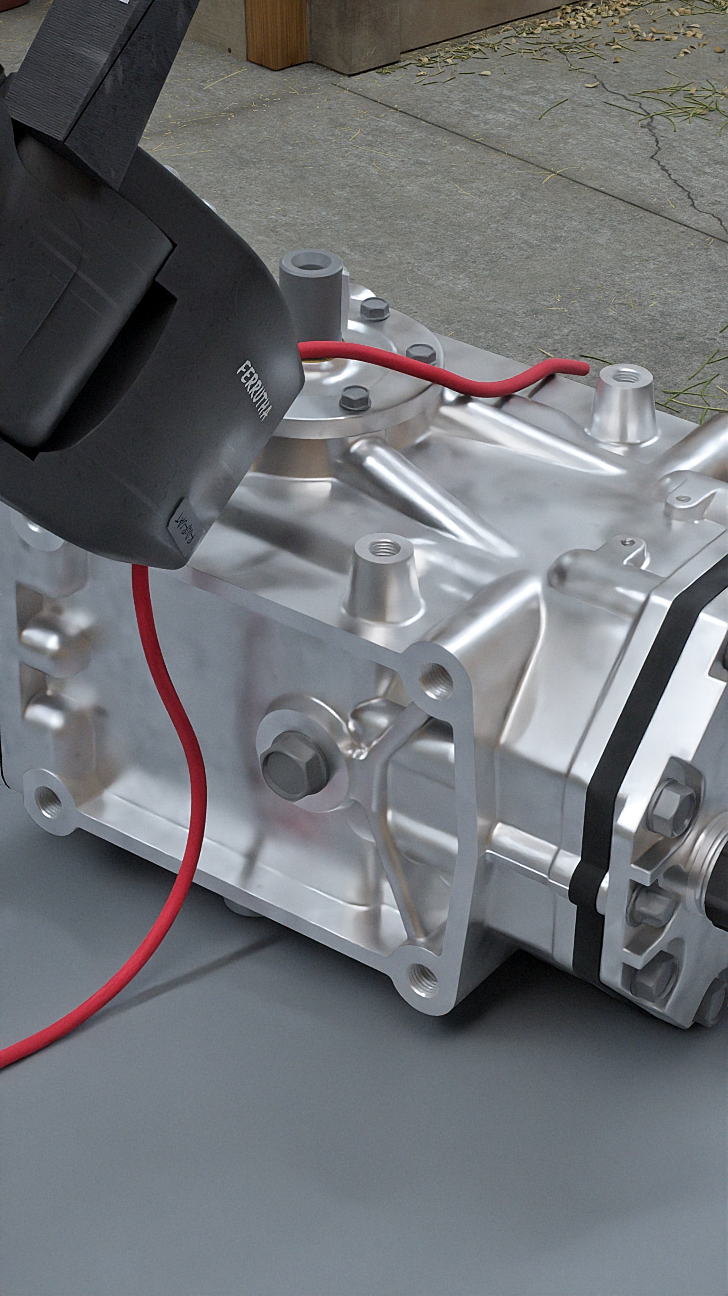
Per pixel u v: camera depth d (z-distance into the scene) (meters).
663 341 3.079
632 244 3.306
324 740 0.772
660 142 3.580
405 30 3.858
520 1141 0.758
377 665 0.761
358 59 3.797
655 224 3.355
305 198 3.441
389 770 0.771
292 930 0.839
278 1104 0.772
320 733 0.772
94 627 0.816
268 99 3.734
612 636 0.735
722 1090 0.774
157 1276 0.716
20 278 0.635
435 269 3.253
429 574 0.760
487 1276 0.714
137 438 0.686
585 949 0.750
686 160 3.527
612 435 0.822
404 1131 0.762
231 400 0.707
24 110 0.631
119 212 0.648
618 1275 0.714
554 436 0.803
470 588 0.754
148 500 0.699
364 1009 0.807
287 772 0.777
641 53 3.862
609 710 0.729
